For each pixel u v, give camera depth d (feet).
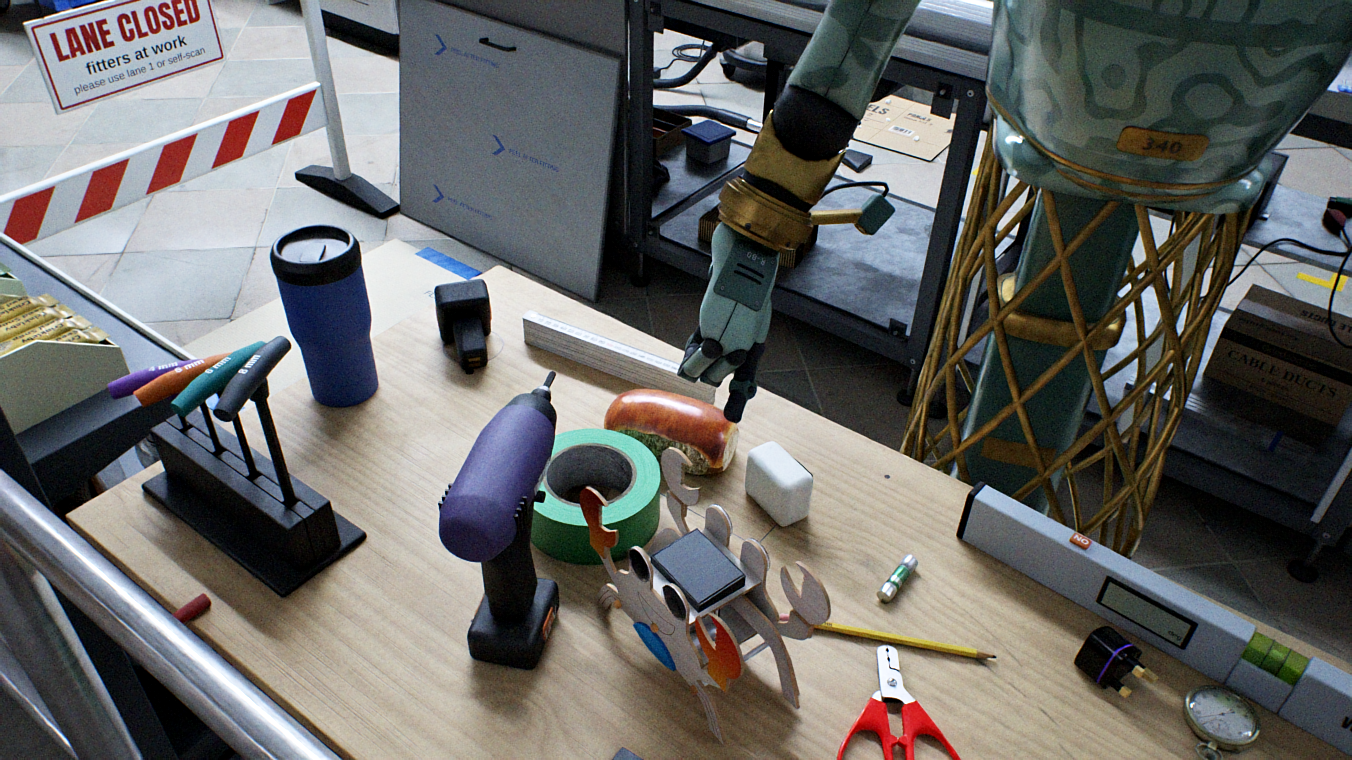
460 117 8.554
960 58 5.830
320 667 2.659
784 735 2.542
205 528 2.988
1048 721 2.593
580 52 7.582
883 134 10.994
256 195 9.659
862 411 7.427
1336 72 2.413
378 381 3.557
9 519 2.218
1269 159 2.793
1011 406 3.146
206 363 2.803
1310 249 6.355
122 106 11.100
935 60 5.955
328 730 2.518
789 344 8.042
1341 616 6.077
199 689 1.903
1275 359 6.708
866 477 3.268
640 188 8.034
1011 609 2.869
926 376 3.727
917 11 5.846
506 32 7.936
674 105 11.247
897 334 7.224
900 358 7.323
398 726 2.532
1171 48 2.286
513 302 3.978
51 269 4.449
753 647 2.745
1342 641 5.934
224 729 1.859
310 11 8.581
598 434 3.146
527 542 2.497
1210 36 2.241
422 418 3.432
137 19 7.513
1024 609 2.870
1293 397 6.753
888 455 3.351
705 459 3.183
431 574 2.910
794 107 2.125
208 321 8.073
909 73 6.196
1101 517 3.270
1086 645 2.668
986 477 4.003
